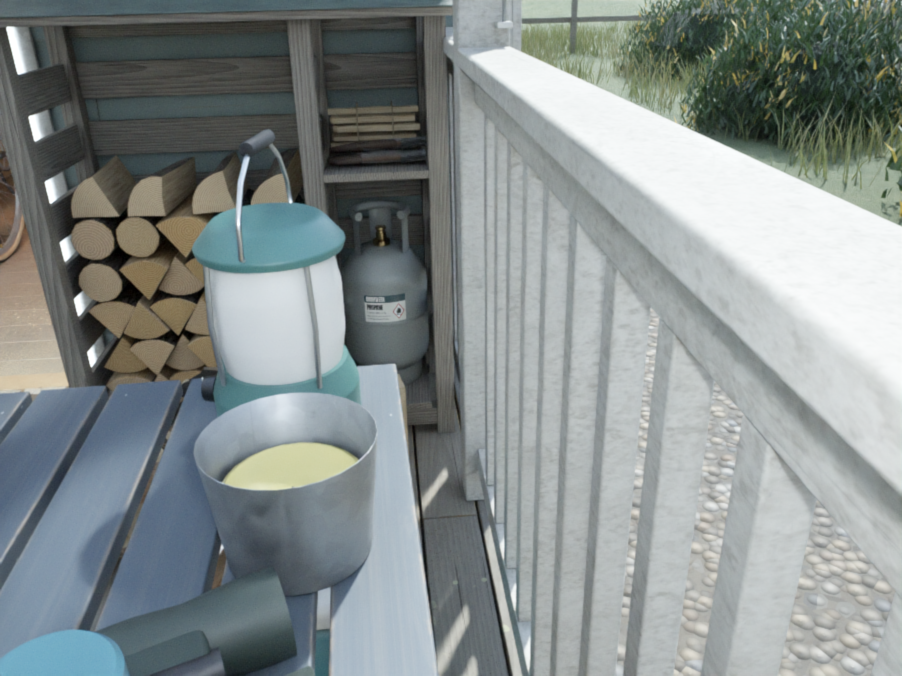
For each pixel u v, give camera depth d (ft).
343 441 1.703
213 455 1.588
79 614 1.479
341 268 6.899
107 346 6.645
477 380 5.164
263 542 1.434
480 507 5.523
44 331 8.556
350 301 6.256
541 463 3.037
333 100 6.465
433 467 5.991
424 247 6.892
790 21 18.549
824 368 0.797
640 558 1.800
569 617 2.862
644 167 1.474
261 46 6.241
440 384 6.244
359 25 6.149
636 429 2.056
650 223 1.299
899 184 11.967
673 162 1.508
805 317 0.833
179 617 1.275
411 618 1.453
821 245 1.028
